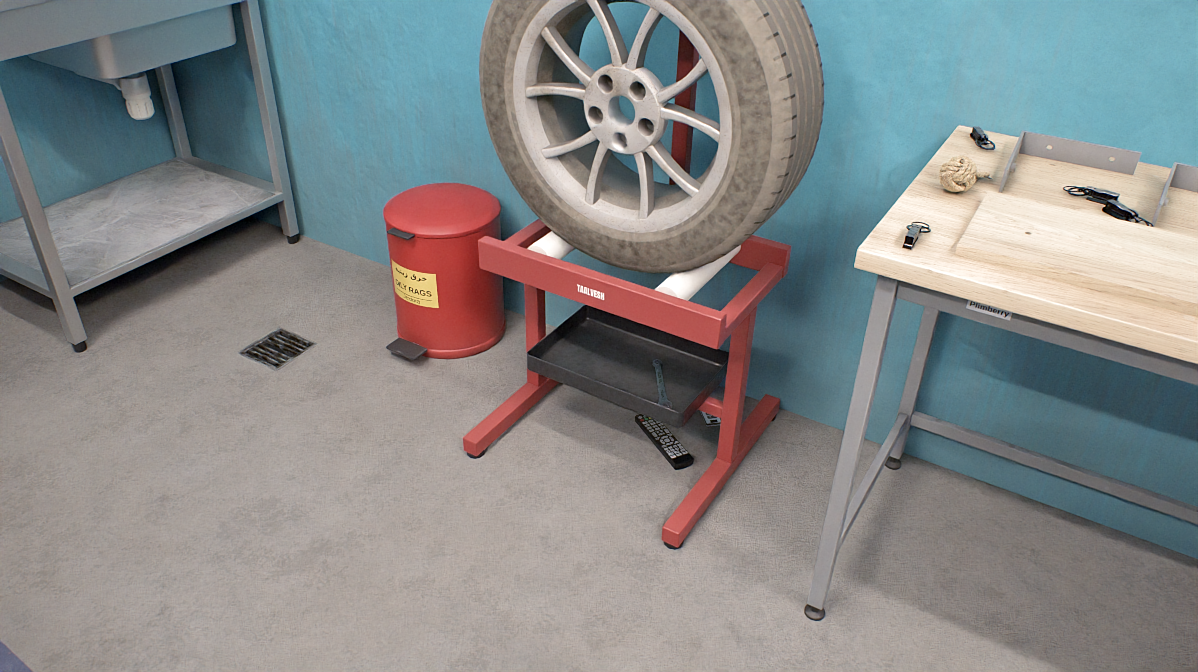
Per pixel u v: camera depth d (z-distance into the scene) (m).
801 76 1.543
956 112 1.748
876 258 1.307
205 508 1.966
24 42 2.062
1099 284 1.223
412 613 1.746
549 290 1.871
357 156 2.699
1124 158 1.555
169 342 2.485
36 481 2.023
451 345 2.425
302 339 2.512
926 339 1.924
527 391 2.251
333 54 2.556
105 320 2.568
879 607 1.783
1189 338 1.137
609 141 1.735
